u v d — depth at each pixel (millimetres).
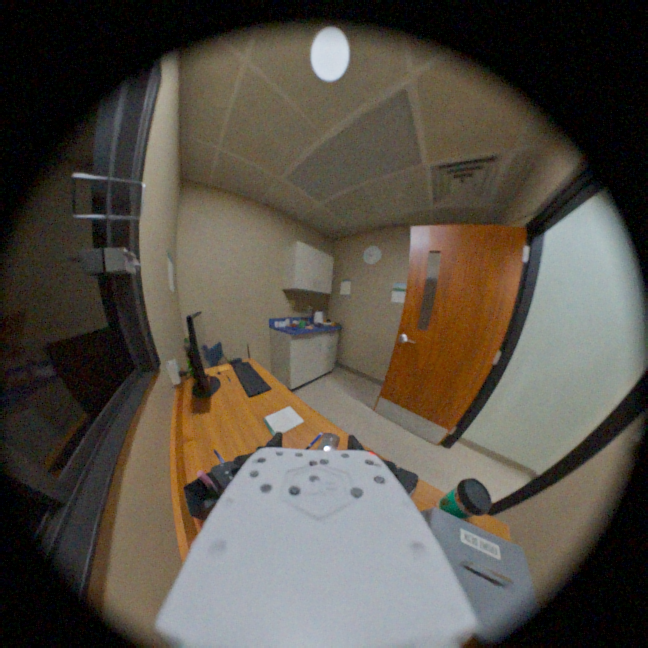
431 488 235
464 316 700
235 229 1016
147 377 256
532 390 419
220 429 411
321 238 1857
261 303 1614
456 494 150
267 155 460
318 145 397
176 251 731
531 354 418
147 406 214
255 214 1066
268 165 557
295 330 1533
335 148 415
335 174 666
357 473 62
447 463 794
